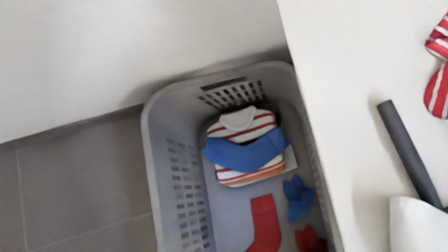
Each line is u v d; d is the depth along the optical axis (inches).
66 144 55.47
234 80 54.45
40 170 54.76
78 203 53.80
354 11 21.37
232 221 53.01
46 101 44.70
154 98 46.36
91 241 52.77
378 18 21.27
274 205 53.23
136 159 54.95
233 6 36.52
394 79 20.54
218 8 36.11
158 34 37.53
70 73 40.02
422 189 18.67
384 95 20.37
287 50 50.78
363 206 19.20
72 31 33.14
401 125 19.31
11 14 29.02
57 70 38.70
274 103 56.36
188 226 47.74
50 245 52.78
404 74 20.60
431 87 20.24
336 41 21.01
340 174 19.53
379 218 19.08
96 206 53.69
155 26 36.01
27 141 53.85
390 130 19.31
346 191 19.36
